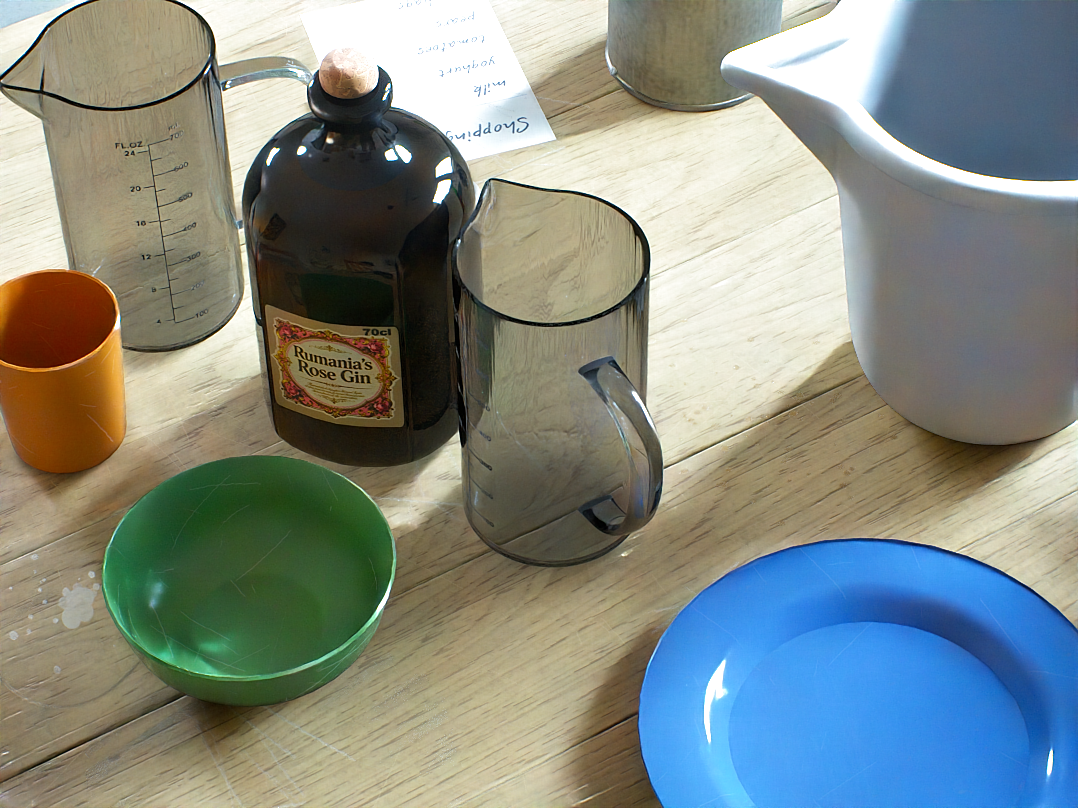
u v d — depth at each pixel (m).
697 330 1.389
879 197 1.218
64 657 1.251
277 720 1.225
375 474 1.325
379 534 1.242
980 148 1.359
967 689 1.225
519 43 1.546
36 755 1.214
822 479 1.319
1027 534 1.294
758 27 1.478
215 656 1.241
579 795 1.196
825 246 1.430
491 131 1.495
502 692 1.234
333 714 1.227
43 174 1.476
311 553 1.275
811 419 1.346
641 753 1.188
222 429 1.346
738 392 1.359
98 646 1.255
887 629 1.248
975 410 1.294
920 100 1.332
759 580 1.254
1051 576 1.276
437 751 1.213
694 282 1.413
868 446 1.334
